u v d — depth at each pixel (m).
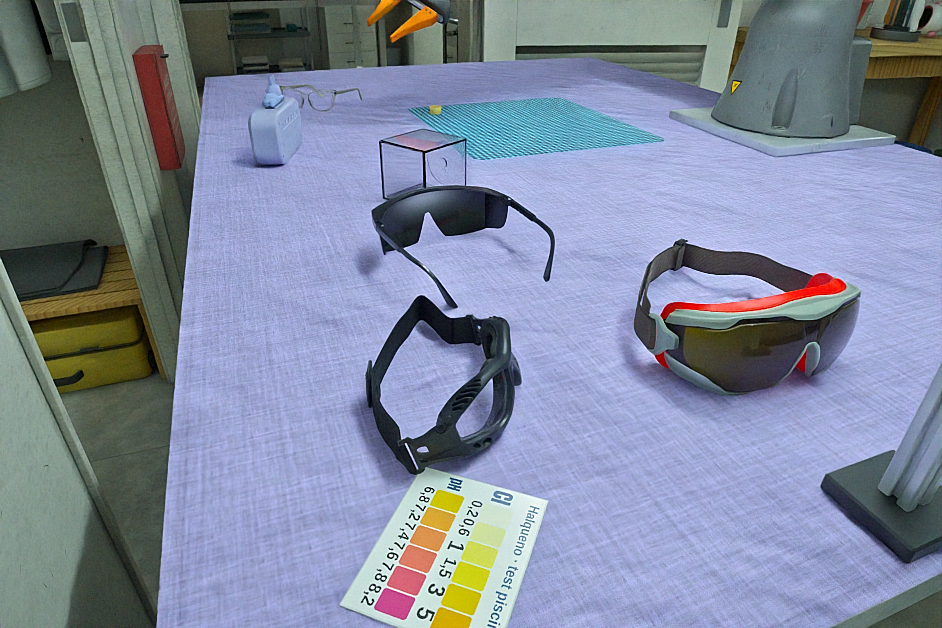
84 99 1.353
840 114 1.004
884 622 1.140
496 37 1.965
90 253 1.832
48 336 1.642
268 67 5.660
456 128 1.085
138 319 1.774
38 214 1.826
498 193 0.651
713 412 0.412
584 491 0.350
